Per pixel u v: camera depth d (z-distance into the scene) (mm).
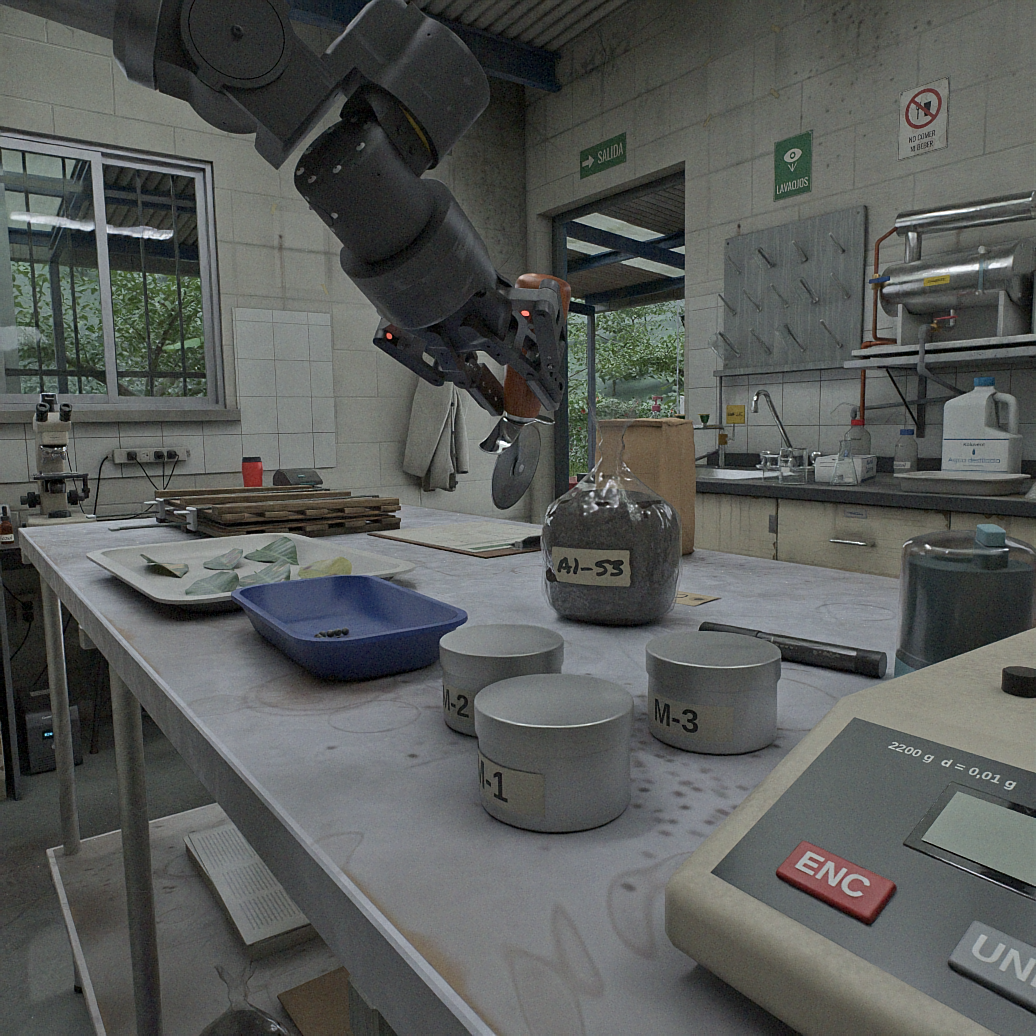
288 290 3336
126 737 902
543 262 3975
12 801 2373
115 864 1492
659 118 3241
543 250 3970
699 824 351
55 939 1724
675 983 252
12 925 1775
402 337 540
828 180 2667
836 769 268
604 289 7998
